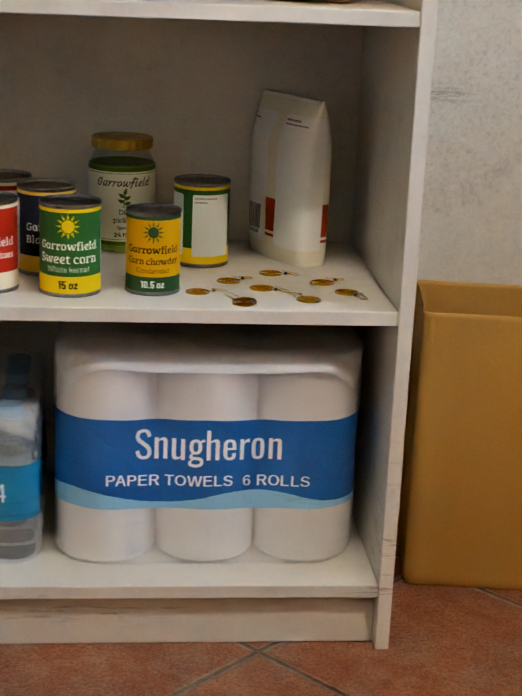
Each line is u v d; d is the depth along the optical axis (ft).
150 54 6.218
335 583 5.727
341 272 5.971
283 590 5.696
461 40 6.391
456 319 6.023
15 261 5.440
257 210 6.188
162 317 5.305
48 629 5.717
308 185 5.912
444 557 6.355
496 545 6.322
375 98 5.954
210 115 6.323
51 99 6.237
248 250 6.300
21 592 5.592
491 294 6.574
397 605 6.192
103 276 5.733
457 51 6.404
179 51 6.225
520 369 6.073
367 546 6.005
